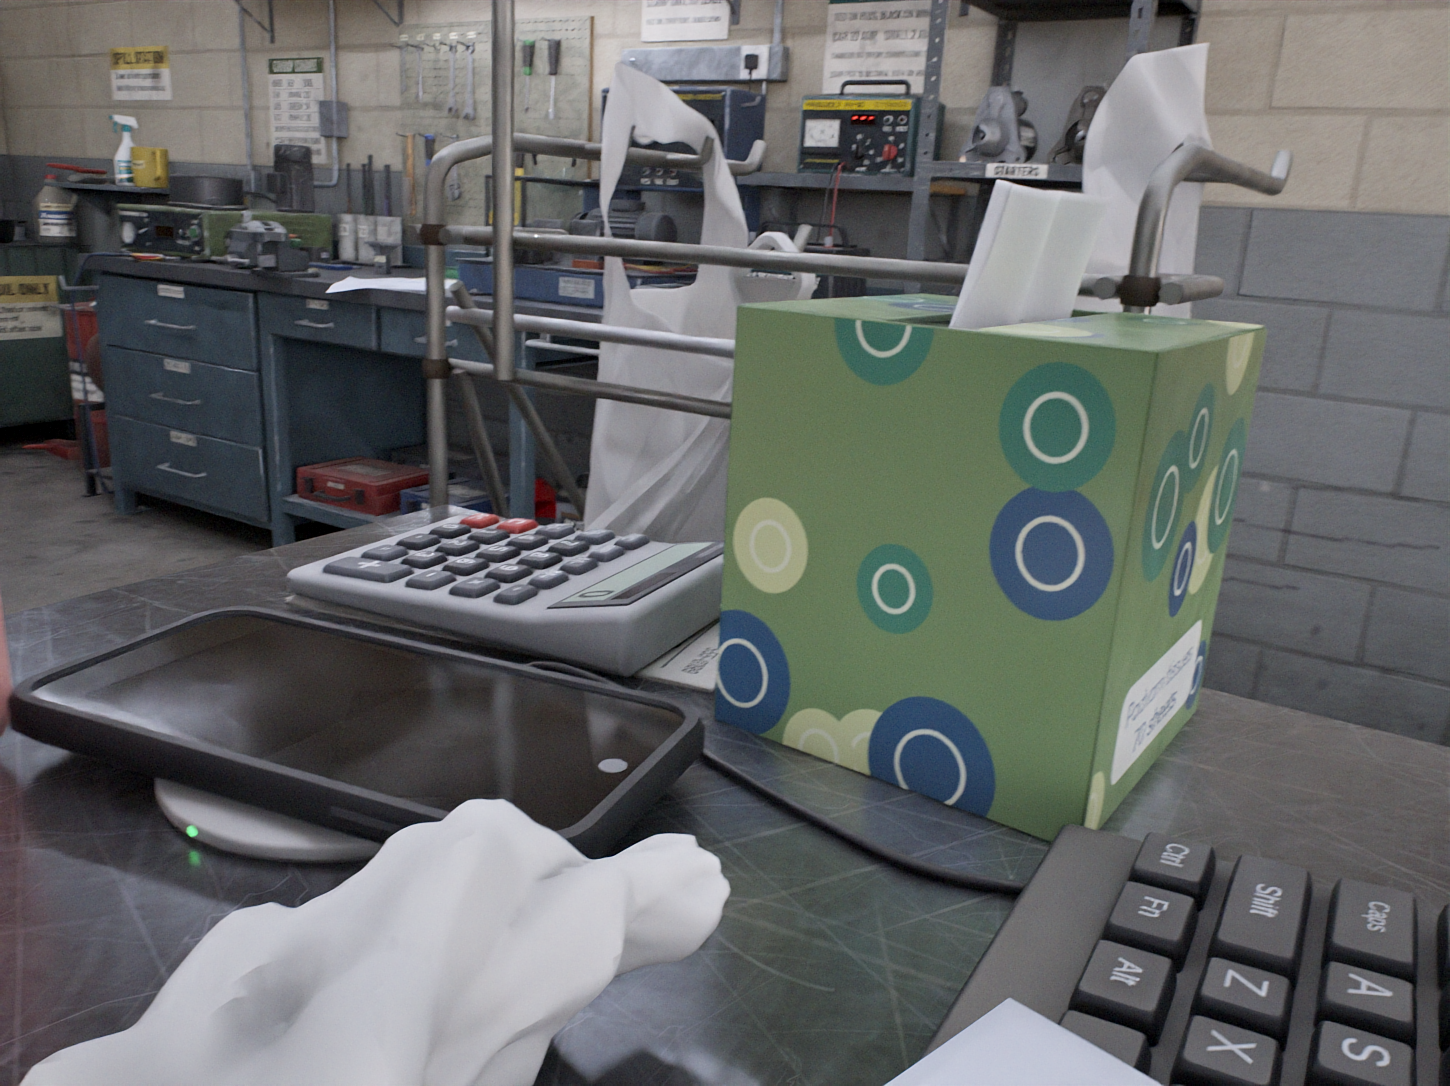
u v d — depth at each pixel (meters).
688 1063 0.204
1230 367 0.304
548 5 3.458
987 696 0.286
